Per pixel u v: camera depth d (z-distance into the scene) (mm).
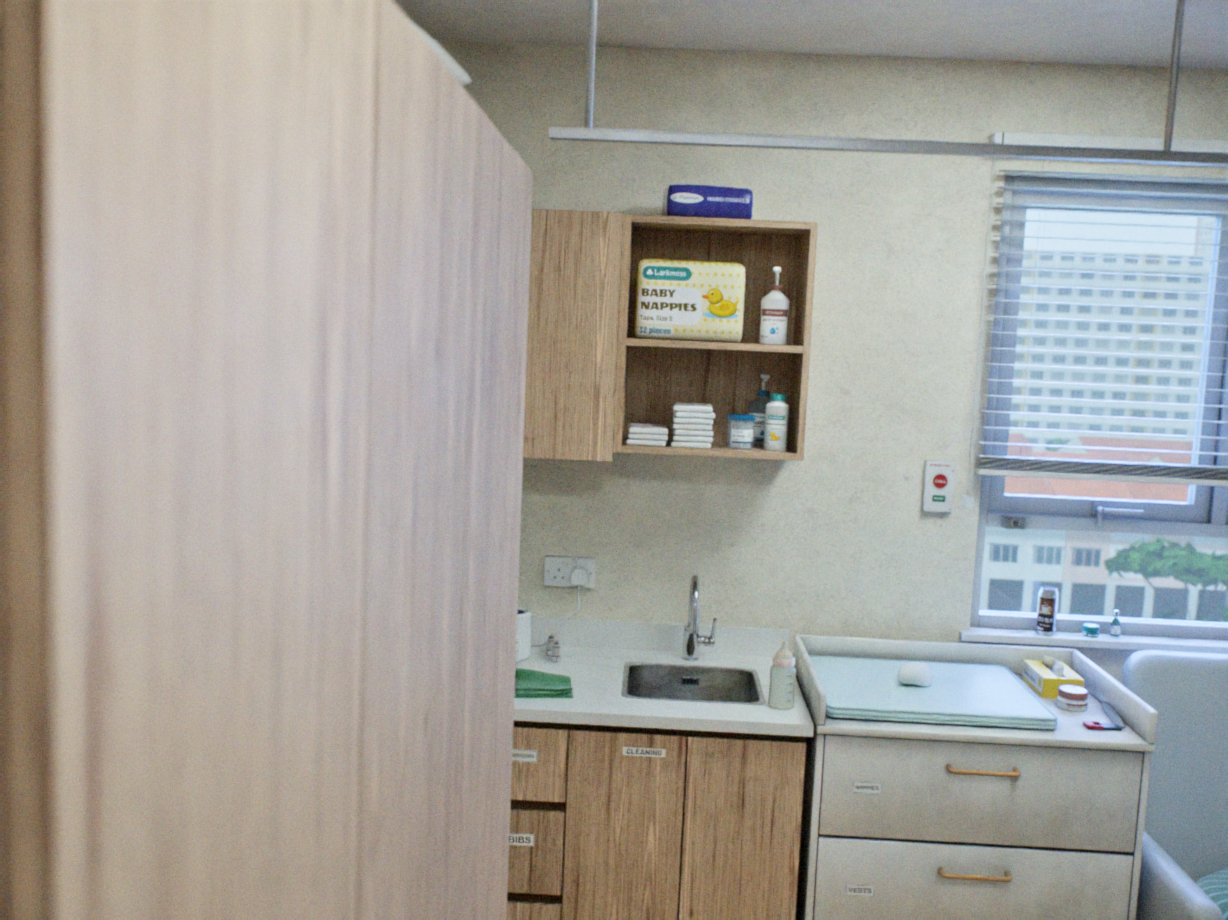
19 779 425
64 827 434
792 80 3273
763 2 2779
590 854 2923
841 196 3301
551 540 3434
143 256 477
